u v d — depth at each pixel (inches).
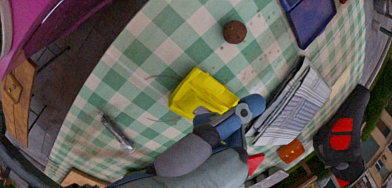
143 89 7.16
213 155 2.98
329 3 6.01
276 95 8.26
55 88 35.94
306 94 8.52
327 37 7.25
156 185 2.27
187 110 6.64
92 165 10.49
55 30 15.33
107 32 31.65
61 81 35.26
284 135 10.04
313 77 7.77
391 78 54.75
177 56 6.59
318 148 12.59
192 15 5.82
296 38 6.82
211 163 2.76
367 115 70.72
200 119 5.02
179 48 6.43
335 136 11.36
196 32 6.19
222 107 7.44
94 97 7.00
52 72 33.36
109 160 10.09
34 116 39.93
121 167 10.79
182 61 6.74
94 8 23.09
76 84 36.60
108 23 30.70
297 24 6.49
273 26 6.47
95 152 9.42
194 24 6.01
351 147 8.80
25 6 6.41
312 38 6.83
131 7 29.97
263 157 12.48
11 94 15.89
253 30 6.46
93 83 6.61
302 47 6.82
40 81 33.76
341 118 11.85
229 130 3.45
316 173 87.42
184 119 8.52
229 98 7.70
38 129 43.71
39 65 31.35
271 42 6.88
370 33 44.84
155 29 5.88
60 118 41.90
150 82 7.03
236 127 3.56
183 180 2.41
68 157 9.76
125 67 6.48
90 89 6.74
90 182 11.45
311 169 94.44
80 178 10.96
